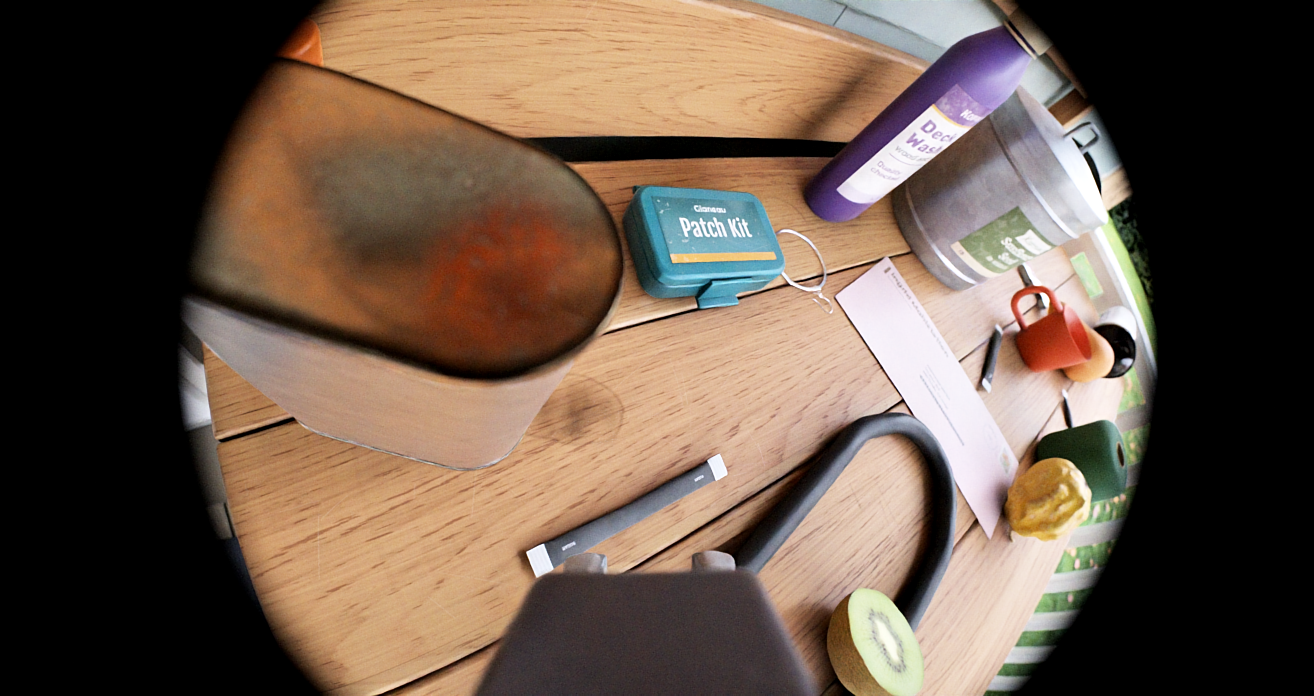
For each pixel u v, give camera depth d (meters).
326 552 0.150
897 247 0.411
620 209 0.276
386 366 0.055
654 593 0.051
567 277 0.069
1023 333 0.459
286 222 0.053
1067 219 0.318
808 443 0.273
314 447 0.161
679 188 0.263
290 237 0.052
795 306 0.314
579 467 0.207
